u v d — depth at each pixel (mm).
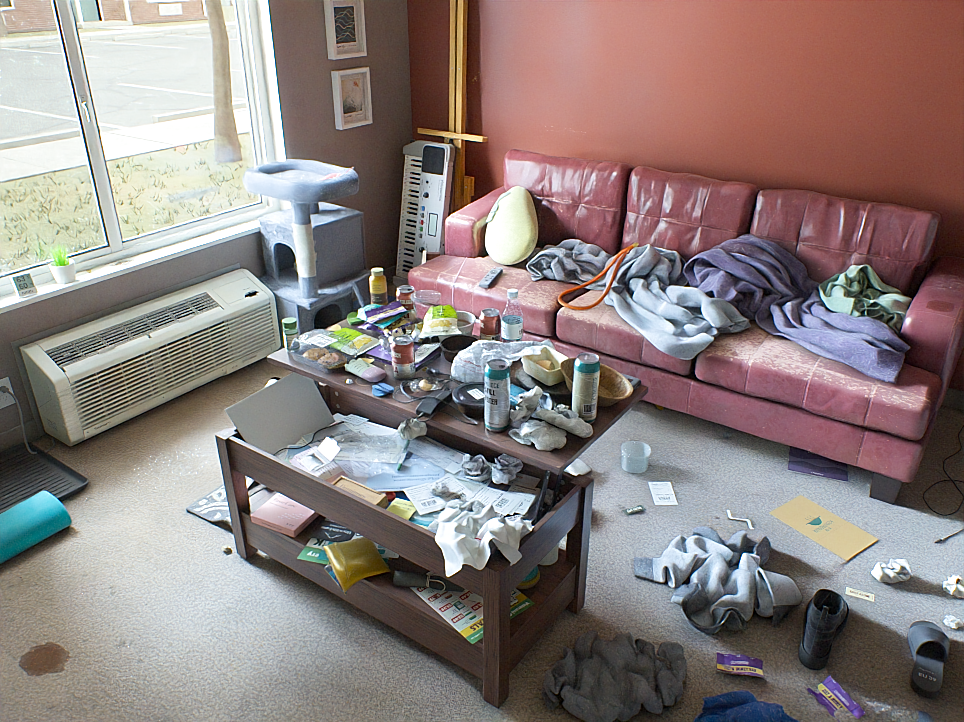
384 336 2398
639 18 3511
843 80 3127
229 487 2381
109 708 1998
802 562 2482
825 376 2692
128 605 2323
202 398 3440
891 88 3039
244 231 3696
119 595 2360
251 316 3583
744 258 3069
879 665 2112
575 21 3693
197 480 2891
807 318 2896
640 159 3764
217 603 2331
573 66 3785
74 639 2204
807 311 2949
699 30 3380
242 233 3689
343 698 2027
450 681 2075
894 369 2639
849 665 2113
